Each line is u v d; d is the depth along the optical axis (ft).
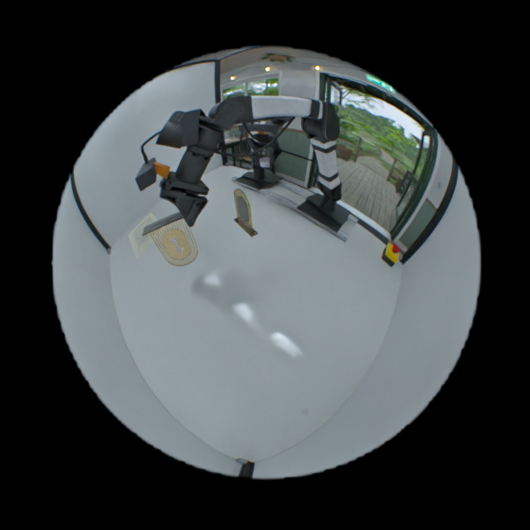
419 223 3.366
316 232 1.815
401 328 0.867
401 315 0.999
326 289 1.409
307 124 0.804
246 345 1.137
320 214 1.834
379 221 5.787
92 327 0.462
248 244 1.706
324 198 1.719
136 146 1.104
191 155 0.579
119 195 1.445
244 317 1.273
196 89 0.894
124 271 1.491
